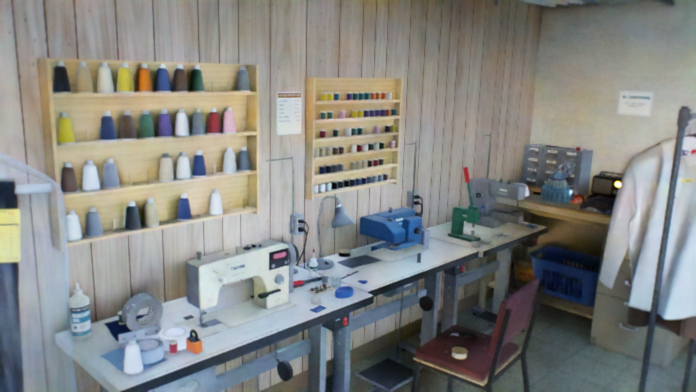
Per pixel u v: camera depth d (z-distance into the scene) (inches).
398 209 131.85
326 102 117.83
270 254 96.41
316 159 118.56
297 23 111.95
